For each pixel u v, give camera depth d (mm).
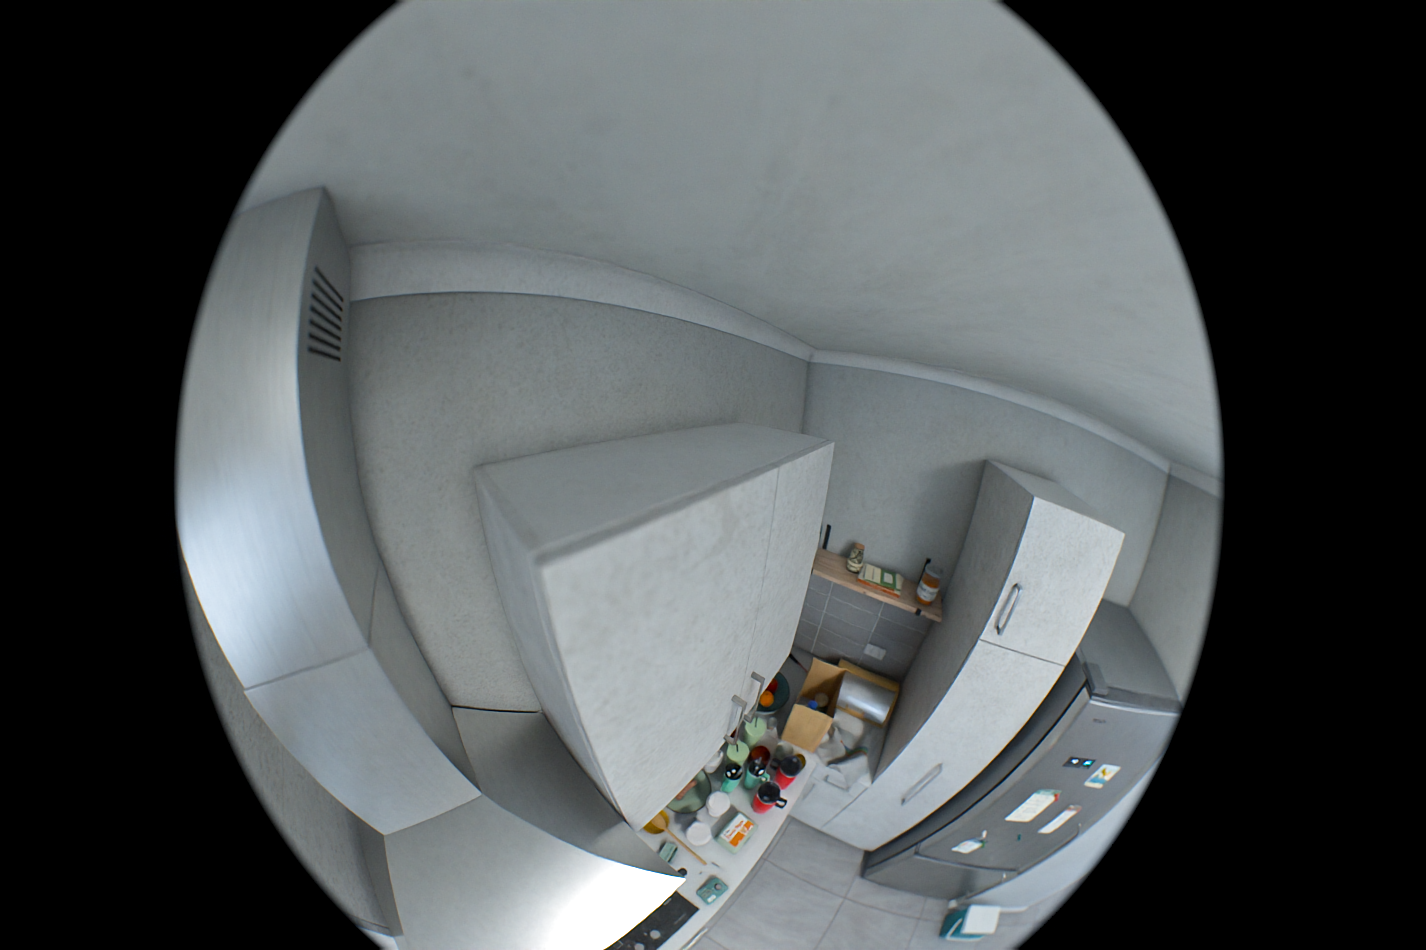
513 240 282
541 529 229
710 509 335
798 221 261
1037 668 382
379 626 182
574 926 123
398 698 158
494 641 437
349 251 113
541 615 213
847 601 1402
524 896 133
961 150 74
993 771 415
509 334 373
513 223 240
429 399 297
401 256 186
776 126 125
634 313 548
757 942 438
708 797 773
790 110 106
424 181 106
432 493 325
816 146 137
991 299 254
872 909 452
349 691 107
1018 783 259
